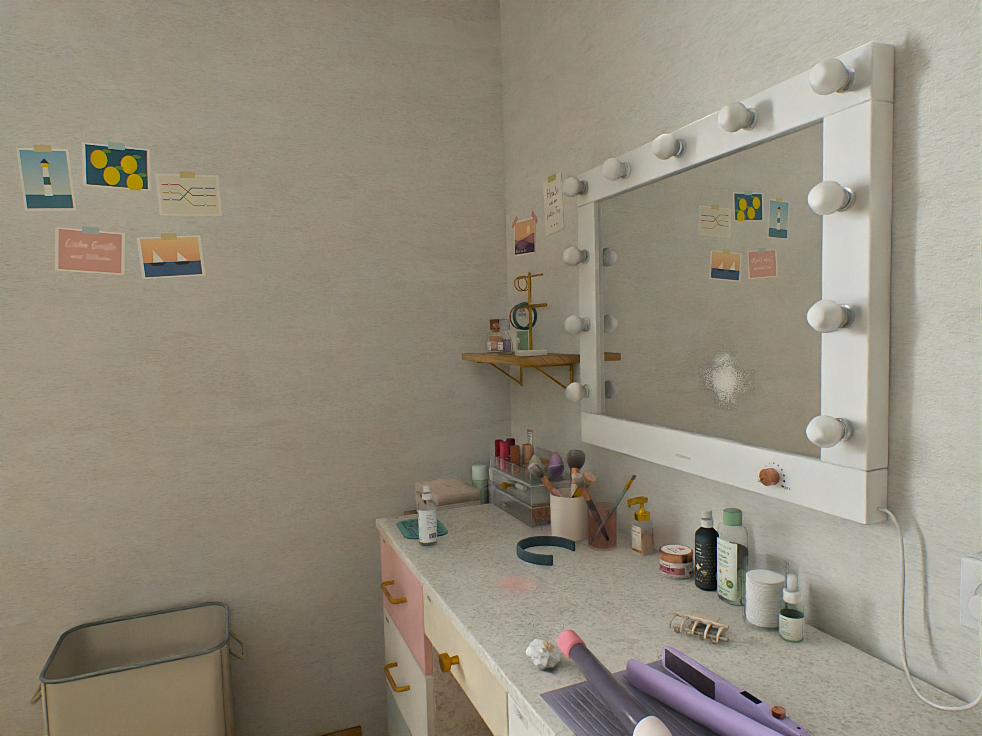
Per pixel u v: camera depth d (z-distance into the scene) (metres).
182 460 1.700
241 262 1.730
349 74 1.813
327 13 1.782
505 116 1.985
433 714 1.300
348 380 1.859
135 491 1.661
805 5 0.971
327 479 1.850
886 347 0.870
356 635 1.908
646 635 0.976
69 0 1.549
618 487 1.511
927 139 0.815
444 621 1.146
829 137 0.894
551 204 1.738
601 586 1.164
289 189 1.768
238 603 1.774
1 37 1.502
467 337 1.994
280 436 1.793
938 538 0.829
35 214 1.546
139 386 1.651
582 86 1.565
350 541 1.886
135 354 1.644
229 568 1.760
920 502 0.848
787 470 0.992
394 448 1.923
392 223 1.884
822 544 0.993
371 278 1.869
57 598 1.606
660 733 0.668
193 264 1.684
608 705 0.739
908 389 0.855
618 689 0.739
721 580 1.082
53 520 1.594
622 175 1.327
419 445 1.953
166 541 1.695
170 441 1.686
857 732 0.733
